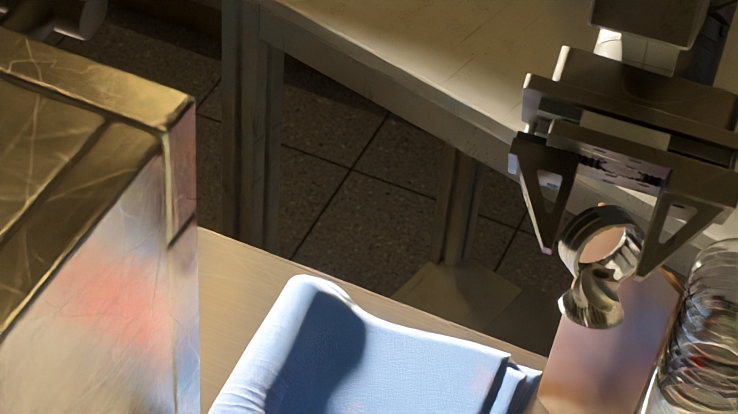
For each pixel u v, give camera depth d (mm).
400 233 2253
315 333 916
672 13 604
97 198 507
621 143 687
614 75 697
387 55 1230
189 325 629
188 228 589
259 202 1470
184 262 598
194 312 629
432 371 918
